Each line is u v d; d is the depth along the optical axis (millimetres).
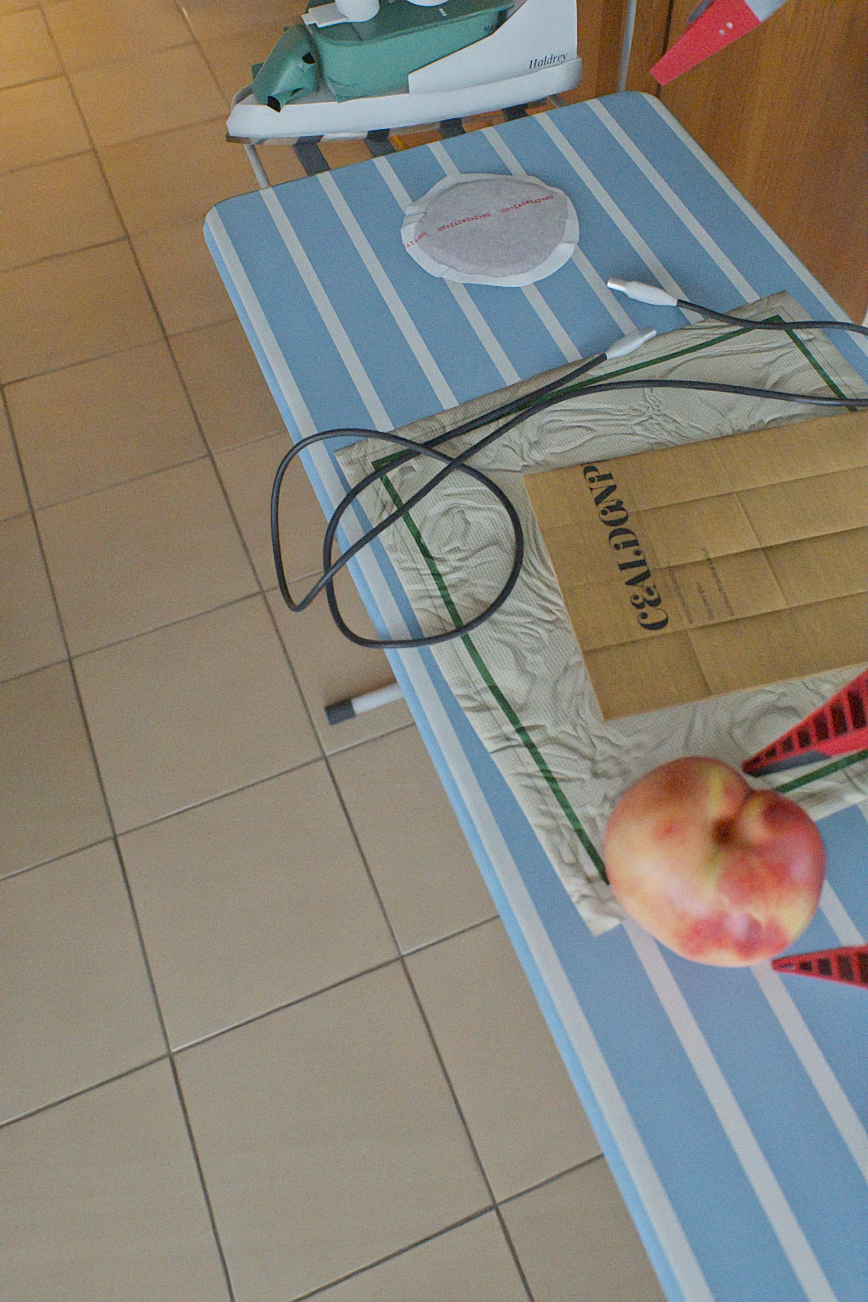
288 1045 1324
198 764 1524
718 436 666
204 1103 1291
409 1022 1335
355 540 630
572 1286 1186
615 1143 462
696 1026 484
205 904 1418
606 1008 489
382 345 714
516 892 518
